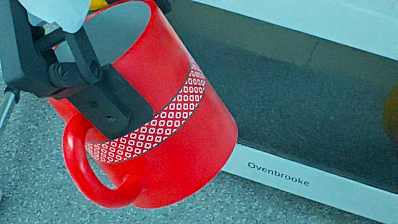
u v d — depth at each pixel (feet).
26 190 3.160
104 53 1.918
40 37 1.616
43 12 1.513
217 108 1.828
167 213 3.108
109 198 1.708
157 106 1.718
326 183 3.000
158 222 3.085
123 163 1.773
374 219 3.033
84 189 1.685
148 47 1.691
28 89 1.498
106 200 1.706
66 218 3.089
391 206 2.956
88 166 1.676
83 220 3.085
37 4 1.503
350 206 3.034
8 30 1.479
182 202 3.138
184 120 1.753
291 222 3.090
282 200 3.148
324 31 2.560
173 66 1.734
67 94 1.590
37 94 1.531
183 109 1.749
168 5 1.866
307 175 3.009
